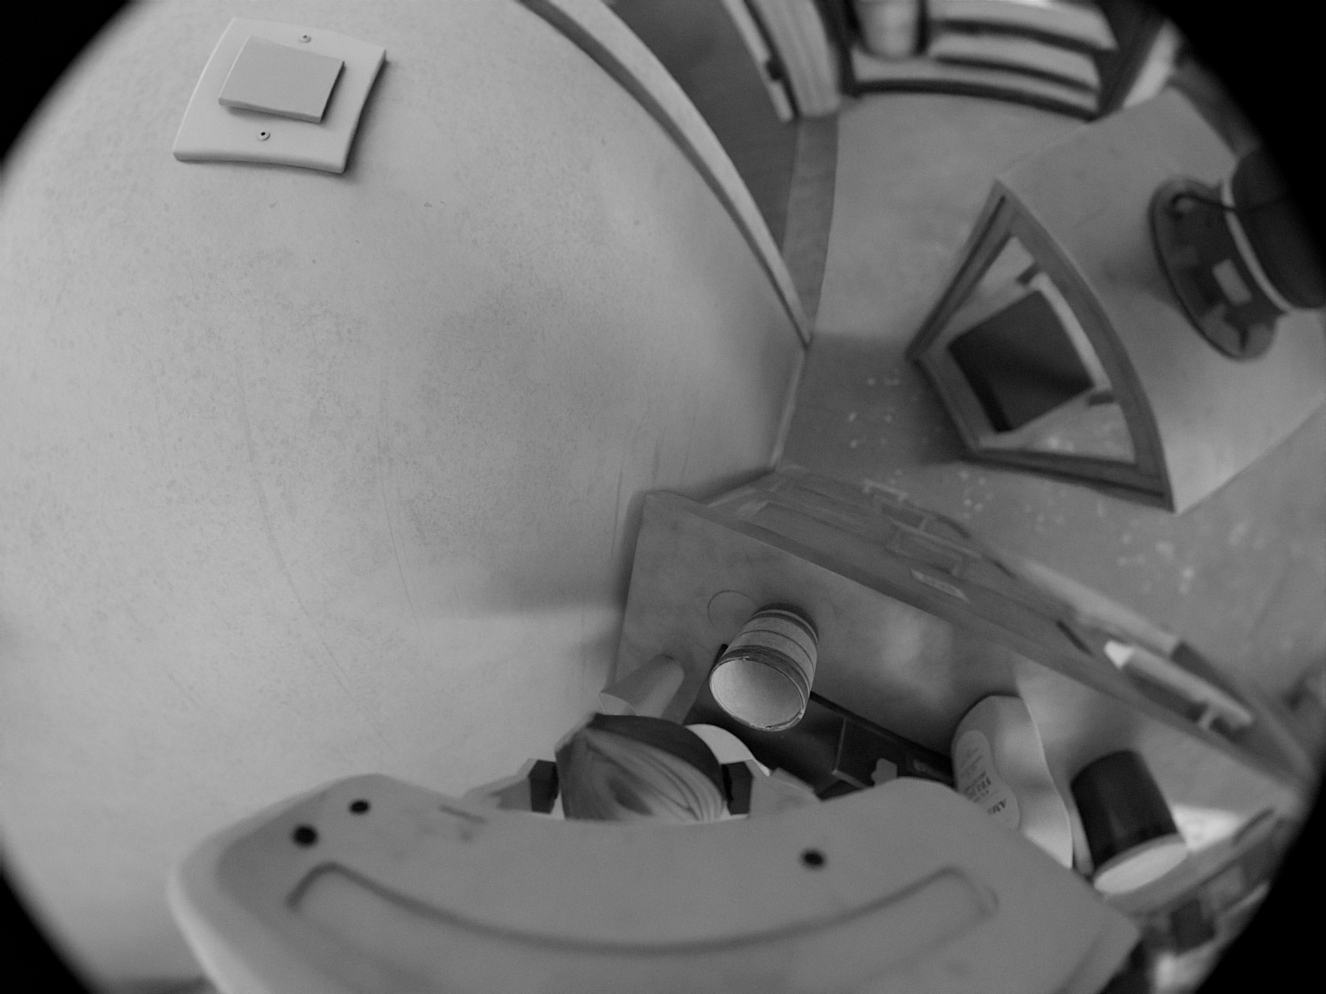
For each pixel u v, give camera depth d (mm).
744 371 508
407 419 145
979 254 177
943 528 483
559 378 221
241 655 87
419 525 174
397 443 145
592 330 225
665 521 306
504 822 53
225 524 76
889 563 276
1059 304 294
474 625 241
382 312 109
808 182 614
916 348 547
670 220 227
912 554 297
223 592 78
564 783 85
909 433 715
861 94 332
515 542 249
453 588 212
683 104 141
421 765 226
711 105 636
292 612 114
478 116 77
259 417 80
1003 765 83
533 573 281
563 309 195
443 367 150
